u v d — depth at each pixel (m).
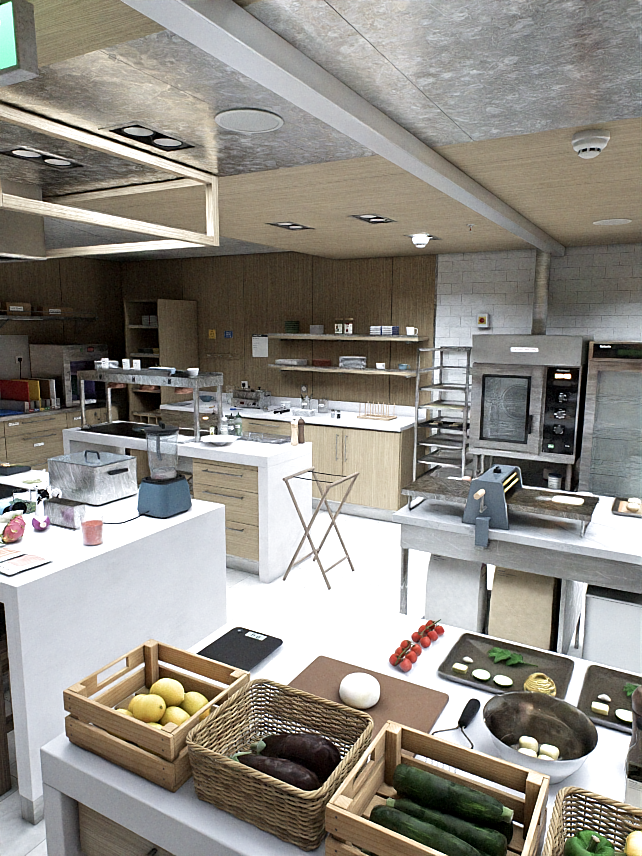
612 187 2.987
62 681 2.286
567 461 4.754
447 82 1.715
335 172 2.717
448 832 1.029
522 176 2.773
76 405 6.660
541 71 1.640
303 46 1.500
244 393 6.632
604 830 1.007
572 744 1.267
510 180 2.849
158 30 1.427
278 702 1.311
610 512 3.101
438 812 1.056
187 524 2.816
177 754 1.178
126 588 2.523
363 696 1.394
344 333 6.319
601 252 5.060
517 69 1.628
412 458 5.775
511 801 1.085
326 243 5.042
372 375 6.231
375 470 5.639
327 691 1.475
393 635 1.770
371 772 1.141
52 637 2.230
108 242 5.927
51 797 1.299
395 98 1.836
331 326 6.382
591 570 2.658
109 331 7.652
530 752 1.246
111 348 7.702
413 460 5.400
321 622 1.844
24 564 2.228
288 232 4.464
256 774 1.051
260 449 4.414
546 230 4.310
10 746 2.660
